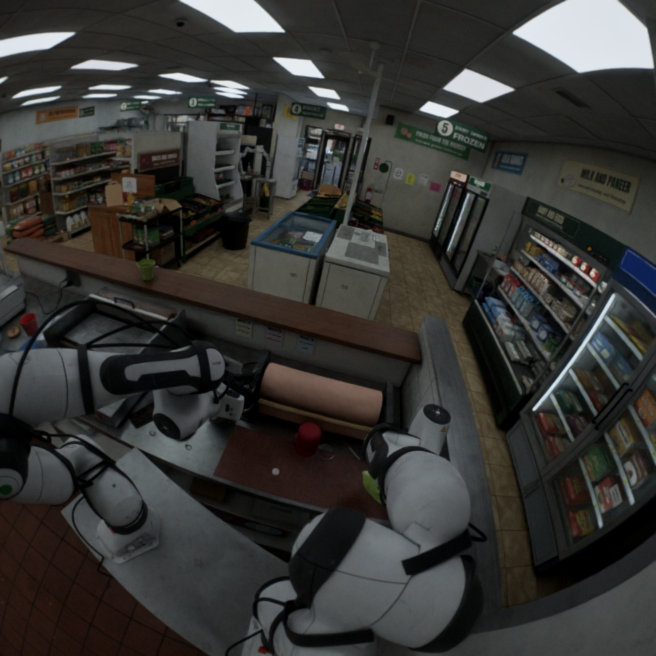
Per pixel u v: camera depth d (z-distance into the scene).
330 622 0.202
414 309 4.129
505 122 3.525
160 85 5.687
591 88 1.099
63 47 1.441
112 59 2.607
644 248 1.648
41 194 3.738
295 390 1.101
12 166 3.654
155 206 3.142
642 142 1.213
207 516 0.778
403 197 6.876
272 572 0.679
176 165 4.279
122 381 0.380
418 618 0.175
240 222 4.374
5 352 1.037
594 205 2.420
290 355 1.484
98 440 1.249
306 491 0.944
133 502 0.471
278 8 1.568
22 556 0.798
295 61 3.286
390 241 6.702
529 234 3.869
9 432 0.230
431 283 5.081
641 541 0.850
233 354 1.440
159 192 3.758
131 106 5.739
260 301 1.379
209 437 1.042
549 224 2.437
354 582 0.202
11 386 0.247
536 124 2.842
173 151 4.019
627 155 1.721
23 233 3.167
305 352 1.444
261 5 1.500
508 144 4.841
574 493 1.421
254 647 0.444
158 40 2.207
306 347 1.426
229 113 9.296
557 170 3.186
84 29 1.222
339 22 1.746
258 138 7.472
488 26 1.103
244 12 1.641
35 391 0.276
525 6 0.657
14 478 0.217
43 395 0.287
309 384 1.115
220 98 8.982
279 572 0.682
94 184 4.302
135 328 1.247
